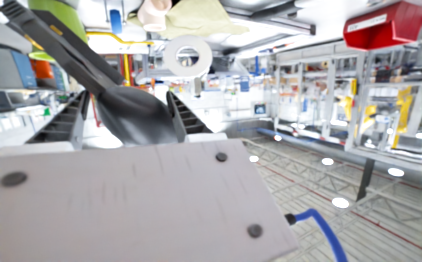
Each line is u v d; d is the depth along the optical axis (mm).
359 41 496
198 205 75
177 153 92
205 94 11405
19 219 55
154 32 541
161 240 61
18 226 53
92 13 376
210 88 11456
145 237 61
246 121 13196
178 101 160
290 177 8751
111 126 148
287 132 14420
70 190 65
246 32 533
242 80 1917
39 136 97
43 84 4686
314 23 480
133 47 715
